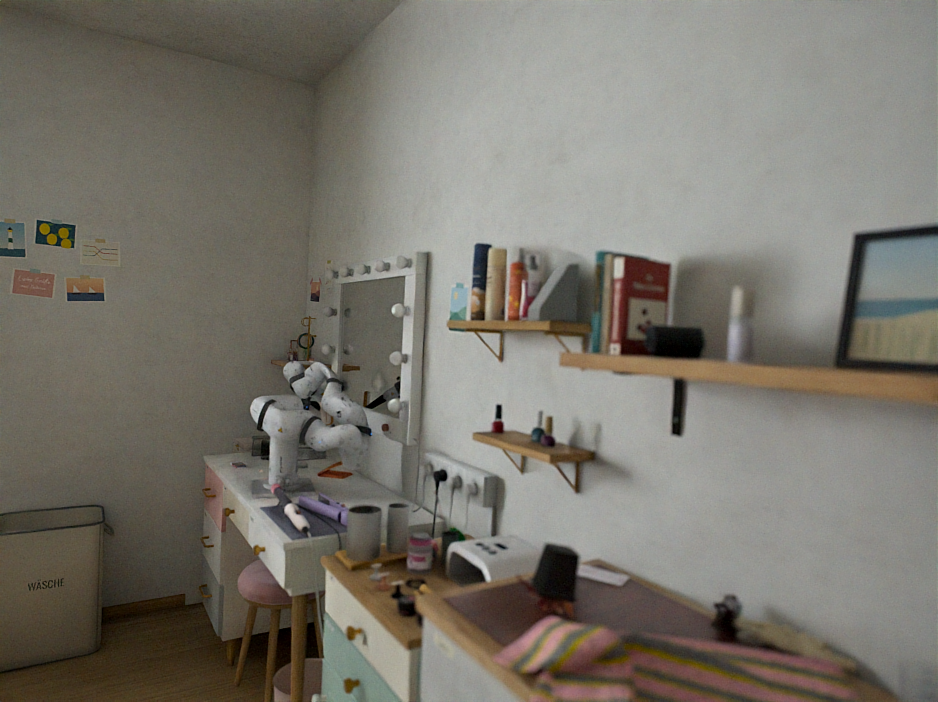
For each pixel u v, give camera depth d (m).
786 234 1.012
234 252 2.938
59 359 2.589
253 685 2.278
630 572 1.276
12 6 2.436
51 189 2.546
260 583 2.102
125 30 2.594
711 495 1.118
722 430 1.103
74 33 2.561
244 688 2.257
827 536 0.945
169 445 2.829
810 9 0.987
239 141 2.926
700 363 0.908
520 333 1.613
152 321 2.767
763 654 0.926
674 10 1.216
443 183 1.976
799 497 0.983
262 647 2.550
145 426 2.773
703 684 0.836
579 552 1.406
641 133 1.280
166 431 2.820
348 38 2.572
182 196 2.807
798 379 0.785
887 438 0.879
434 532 1.860
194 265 2.848
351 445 1.949
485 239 1.763
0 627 2.270
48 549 2.337
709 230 1.136
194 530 2.904
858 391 0.724
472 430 1.797
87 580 2.410
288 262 3.076
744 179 1.078
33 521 2.544
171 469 2.839
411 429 2.049
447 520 1.904
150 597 2.818
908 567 0.853
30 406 2.544
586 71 1.425
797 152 0.999
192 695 2.200
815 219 0.972
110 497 2.714
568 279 1.352
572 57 1.467
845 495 0.924
